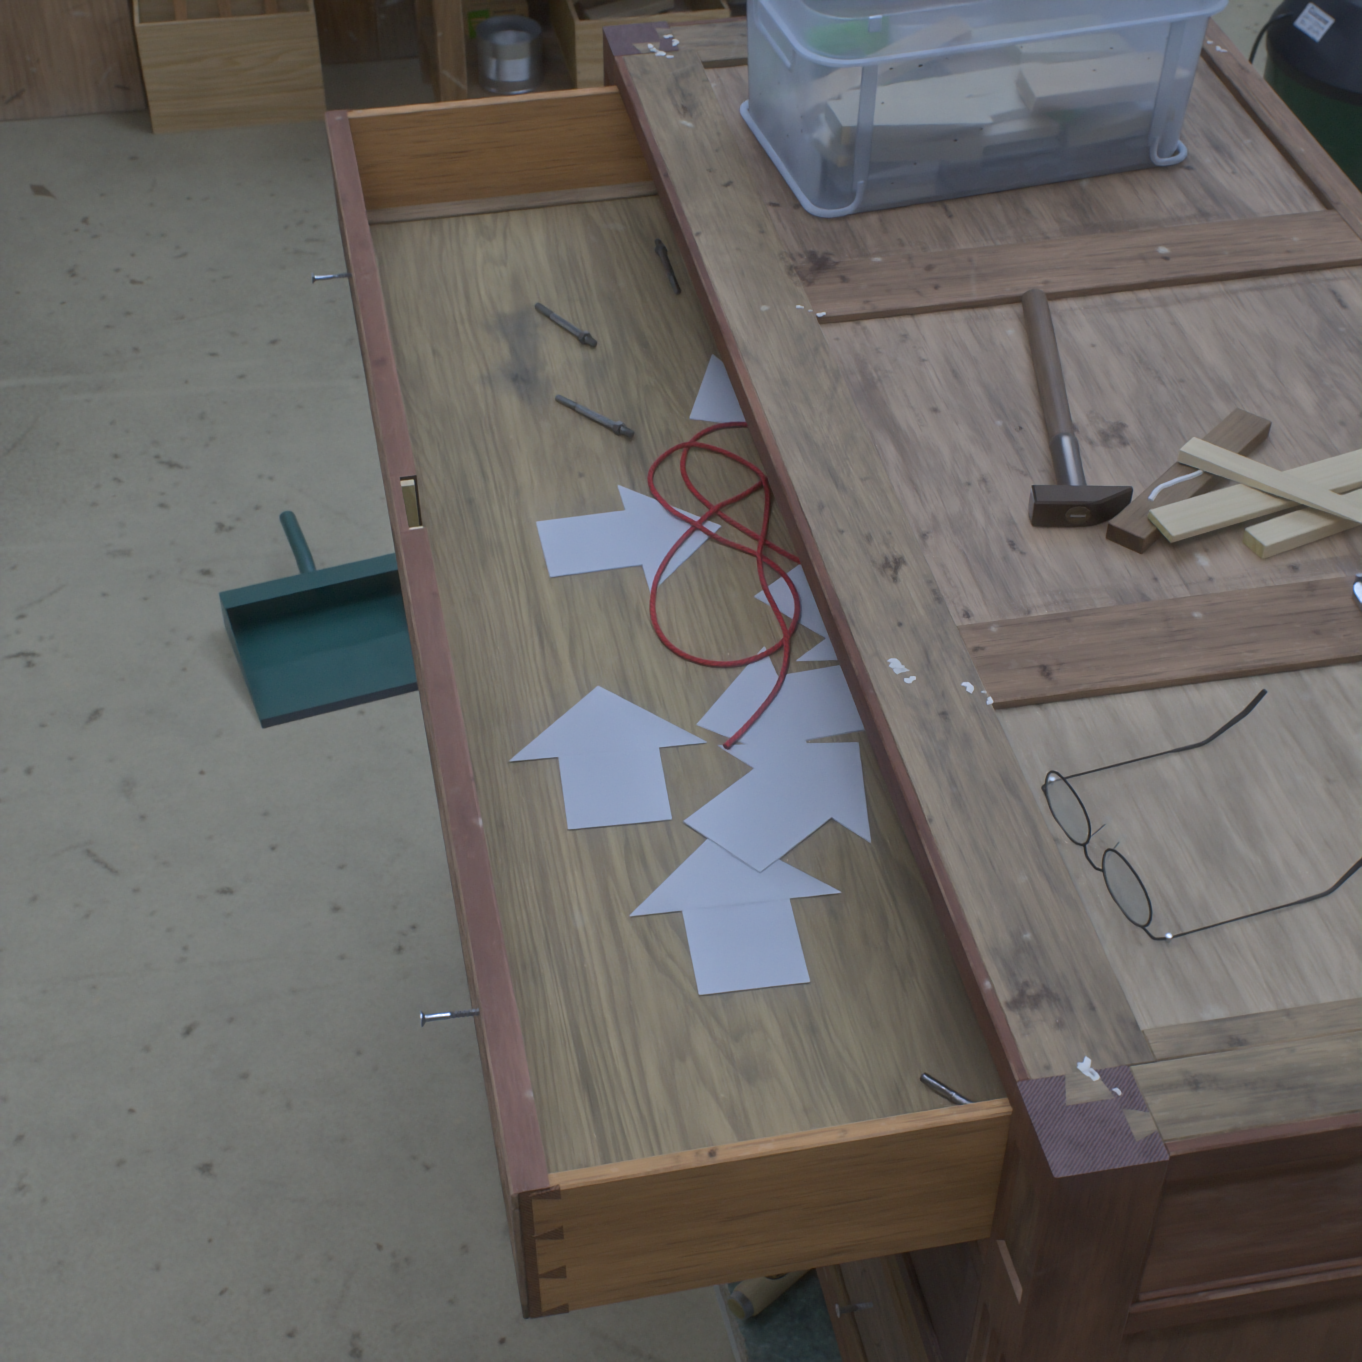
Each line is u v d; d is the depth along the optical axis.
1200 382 1.607
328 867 2.541
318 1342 2.086
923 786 1.282
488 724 1.508
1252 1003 1.173
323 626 2.858
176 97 3.795
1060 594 1.426
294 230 3.599
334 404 3.233
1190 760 1.311
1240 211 1.789
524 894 1.391
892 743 1.308
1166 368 1.621
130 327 3.382
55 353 3.327
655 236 1.984
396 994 2.400
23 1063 2.330
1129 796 1.288
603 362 1.835
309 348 3.343
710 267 1.707
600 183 2.042
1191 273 1.703
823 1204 1.167
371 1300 2.120
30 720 2.724
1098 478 1.520
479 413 1.782
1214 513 1.462
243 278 3.489
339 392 3.256
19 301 3.433
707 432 1.756
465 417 1.778
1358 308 1.681
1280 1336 1.254
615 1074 1.285
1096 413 1.578
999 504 1.498
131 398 3.241
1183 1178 1.108
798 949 1.353
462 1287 2.130
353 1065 2.328
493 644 1.570
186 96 3.797
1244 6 4.221
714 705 1.519
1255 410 1.581
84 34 3.808
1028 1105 1.111
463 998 2.396
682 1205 1.141
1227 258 1.720
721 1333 2.094
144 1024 2.369
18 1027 2.366
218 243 3.567
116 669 2.795
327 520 3.027
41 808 2.611
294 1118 2.278
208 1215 2.191
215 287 3.469
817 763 1.474
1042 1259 1.129
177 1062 2.331
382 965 2.431
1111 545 1.465
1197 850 1.256
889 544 1.451
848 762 1.475
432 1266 2.147
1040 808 1.281
